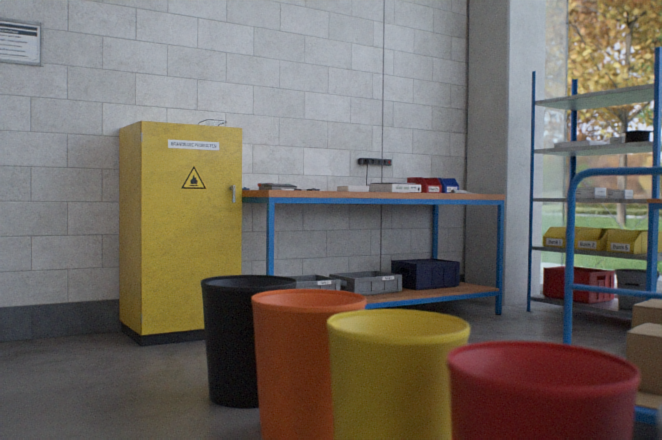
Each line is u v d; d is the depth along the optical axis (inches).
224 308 96.66
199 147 140.57
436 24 201.60
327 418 81.14
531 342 60.85
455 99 207.13
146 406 98.04
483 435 48.92
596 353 57.29
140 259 135.39
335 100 182.57
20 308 140.55
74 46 144.37
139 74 152.59
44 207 142.44
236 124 166.59
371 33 188.33
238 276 110.62
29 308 141.55
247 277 111.06
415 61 197.63
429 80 200.94
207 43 161.40
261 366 83.35
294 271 177.66
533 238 201.49
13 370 116.39
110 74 148.95
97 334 148.40
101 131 148.43
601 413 46.18
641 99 169.24
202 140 140.89
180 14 157.32
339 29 182.32
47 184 142.58
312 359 79.76
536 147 200.56
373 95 189.61
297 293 94.22
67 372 115.96
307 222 179.26
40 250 142.34
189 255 140.37
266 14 169.86
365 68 187.68
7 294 139.01
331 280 157.00
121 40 149.95
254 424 91.07
